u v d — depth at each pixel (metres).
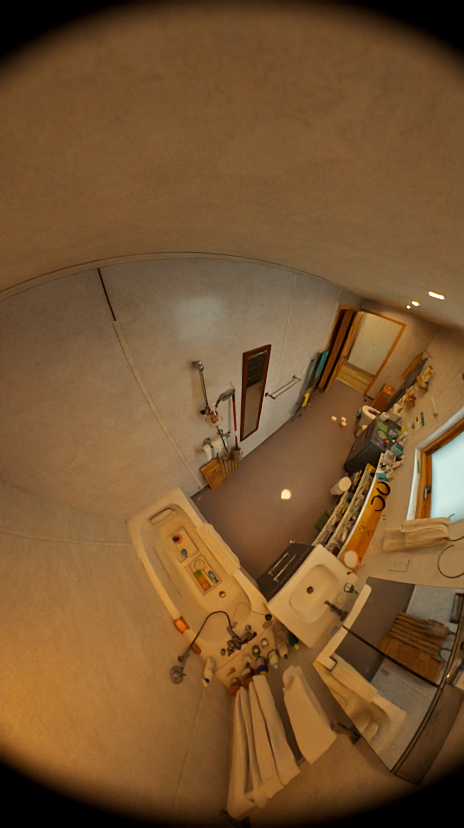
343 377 4.099
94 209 0.082
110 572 0.554
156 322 0.546
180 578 1.011
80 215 0.080
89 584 0.380
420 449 1.059
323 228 0.181
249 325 0.900
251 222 0.200
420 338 1.890
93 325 0.389
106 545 0.698
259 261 0.611
